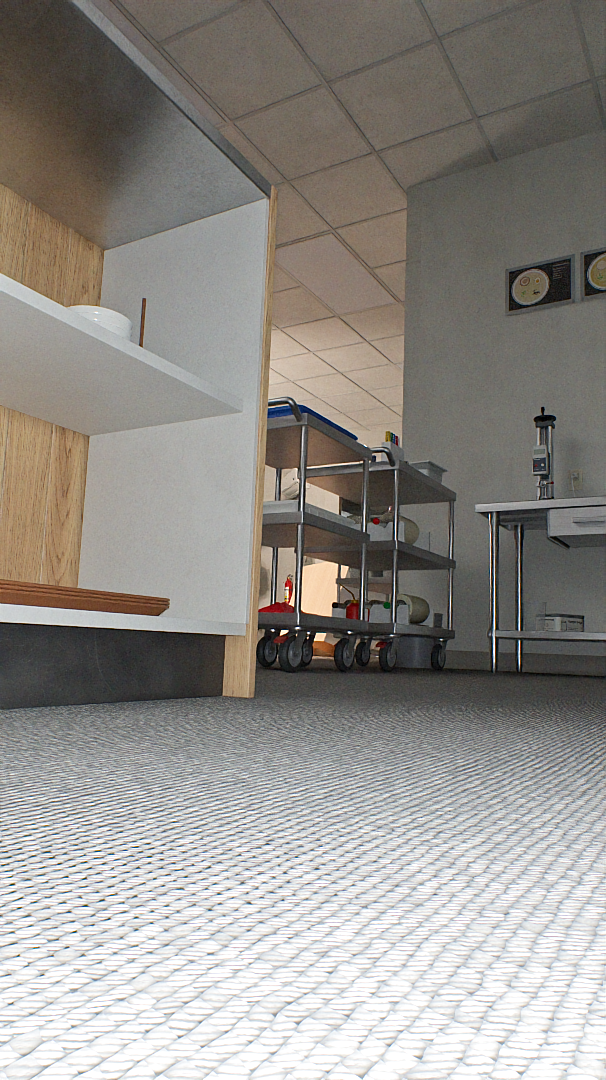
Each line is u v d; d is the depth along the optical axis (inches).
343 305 249.58
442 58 144.58
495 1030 6.71
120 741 24.81
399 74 149.02
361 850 12.54
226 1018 6.74
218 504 50.06
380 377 315.11
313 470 129.71
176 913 9.30
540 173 168.06
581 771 22.23
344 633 111.01
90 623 36.57
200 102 158.44
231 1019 6.72
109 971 7.60
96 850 11.92
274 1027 6.61
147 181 50.31
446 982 7.65
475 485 165.85
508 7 132.61
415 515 172.25
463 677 104.28
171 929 8.77
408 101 156.24
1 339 39.31
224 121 163.78
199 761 21.28
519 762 23.59
